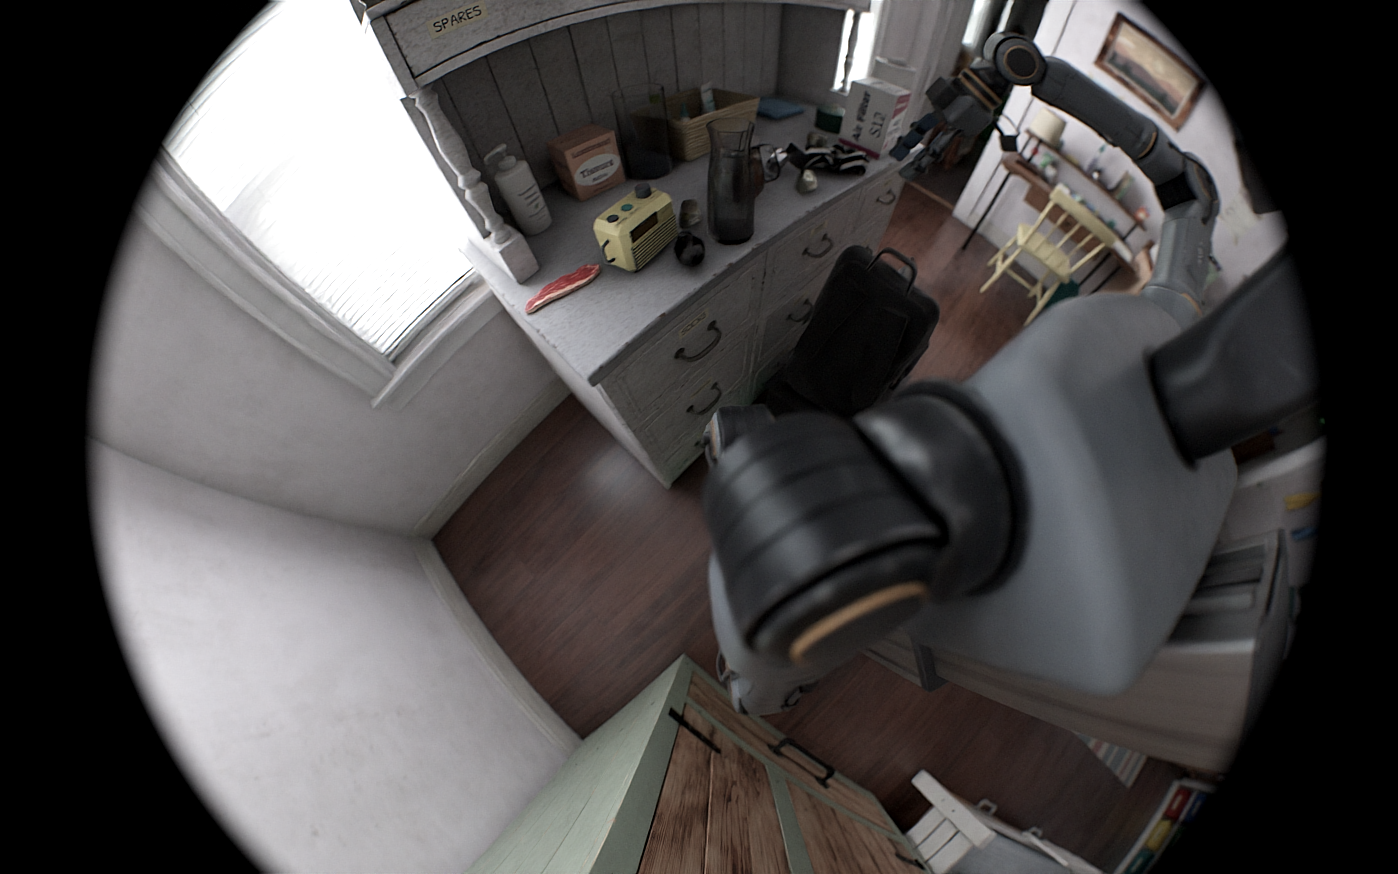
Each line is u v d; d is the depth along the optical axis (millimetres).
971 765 830
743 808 431
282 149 179
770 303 787
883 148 627
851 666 1064
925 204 1948
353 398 666
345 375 595
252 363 352
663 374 643
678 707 693
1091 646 68
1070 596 82
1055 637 87
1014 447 108
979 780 789
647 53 505
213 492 318
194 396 223
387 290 598
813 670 174
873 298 603
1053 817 555
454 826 348
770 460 144
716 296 581
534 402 1329
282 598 412
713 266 515
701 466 1348
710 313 614
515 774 639
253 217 210
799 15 529
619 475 1349
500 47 203
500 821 451
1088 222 805
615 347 468
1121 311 103
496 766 617
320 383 552
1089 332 97
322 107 191
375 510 930
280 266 322
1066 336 96
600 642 1135
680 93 627
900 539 104
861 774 894
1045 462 94
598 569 1229
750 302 701
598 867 176
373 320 615
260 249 262
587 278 508
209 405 270
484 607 1177
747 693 290
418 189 499
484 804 468
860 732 965
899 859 415
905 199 1958
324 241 389
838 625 105
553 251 553
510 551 1256
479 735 676
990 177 1463
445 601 1057
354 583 703
